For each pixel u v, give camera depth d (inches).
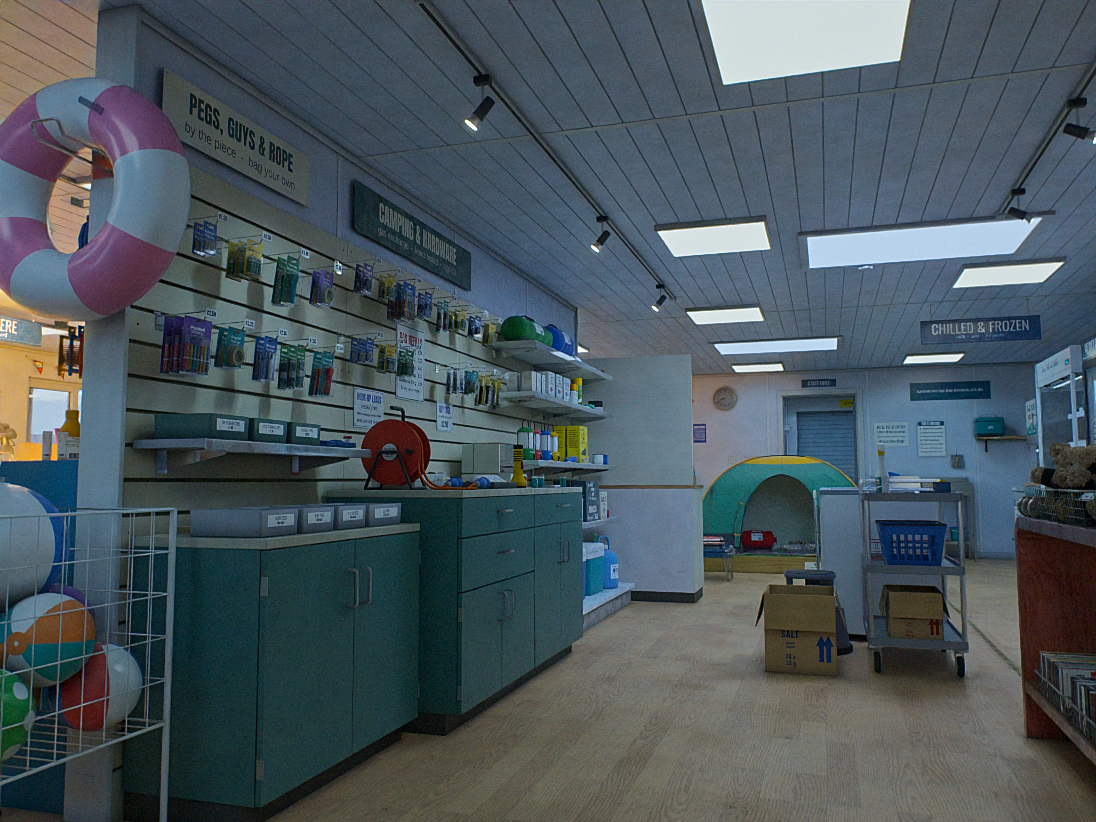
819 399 585.54
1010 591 291.39
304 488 132.37
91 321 100.47
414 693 125.23
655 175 160.48
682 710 141.59
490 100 118.23
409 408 166.58
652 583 269.41
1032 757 117.12
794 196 172.57
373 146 146.21
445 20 106.15
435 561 130.23
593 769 112.75
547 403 222.66
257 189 124.66
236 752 92.39
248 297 120.78
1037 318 269.67
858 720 135.40
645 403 274.62
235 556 94.38
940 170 158.31
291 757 96.48
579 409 241.59
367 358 140.76
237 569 94.17
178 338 101.56
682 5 103.11
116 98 92.70
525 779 109.05
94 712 85.46
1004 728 130.82
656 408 273.43
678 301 273.28
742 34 107.10
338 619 106.50
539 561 163.30
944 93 126.78
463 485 154.88
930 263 226.25
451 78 121.62
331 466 139.76
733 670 171.33
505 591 145.77
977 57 116.01
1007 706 143.51
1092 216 186.24
